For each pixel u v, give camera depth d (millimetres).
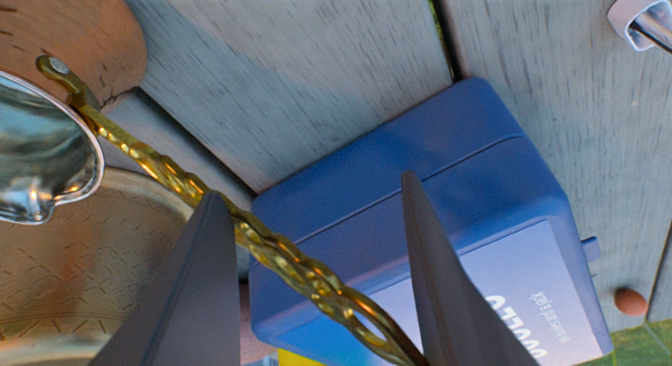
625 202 354
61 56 135
